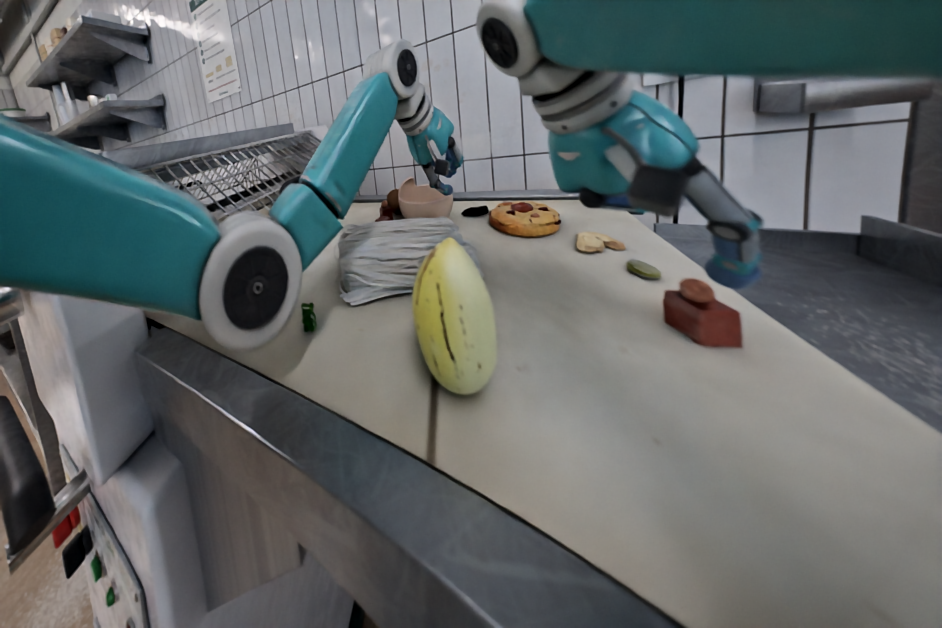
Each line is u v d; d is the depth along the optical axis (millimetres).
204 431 265
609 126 195
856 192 463
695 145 182
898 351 275
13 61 3008
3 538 1092
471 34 680
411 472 172
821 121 464
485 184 720
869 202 460
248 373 271
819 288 338
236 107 1228
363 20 829
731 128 502
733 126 500
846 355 273
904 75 86
